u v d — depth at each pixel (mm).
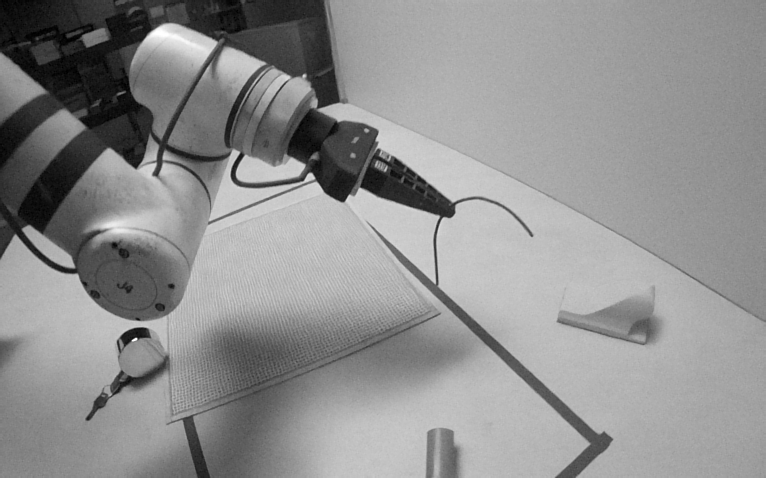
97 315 638
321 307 593
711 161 433
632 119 526
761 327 418
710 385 375
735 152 397
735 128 386
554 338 488
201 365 522
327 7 1245
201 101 353
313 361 511
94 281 275
